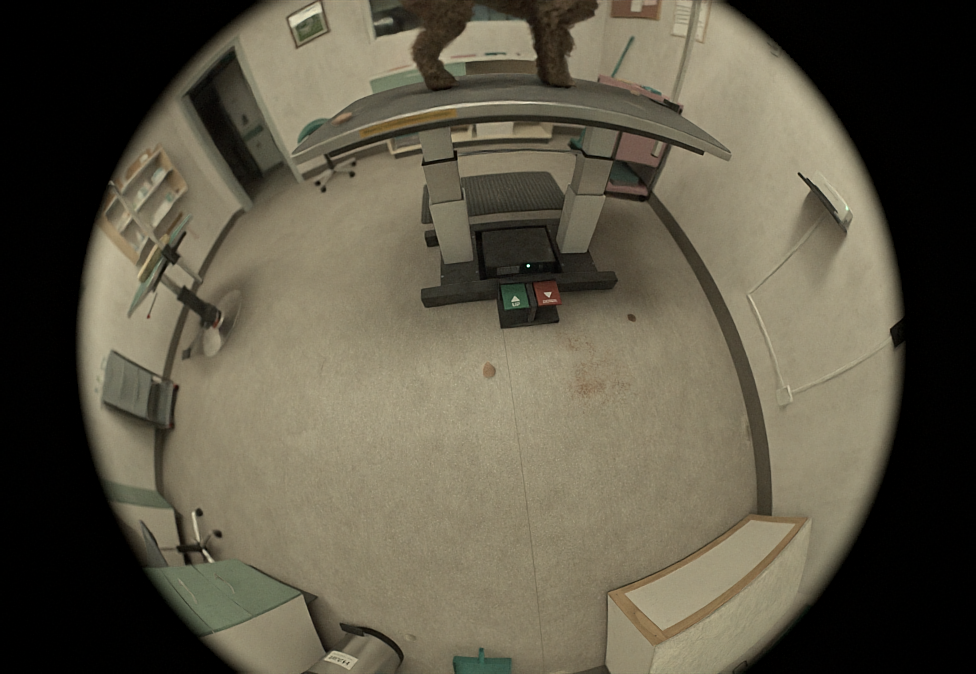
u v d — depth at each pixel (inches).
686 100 26.32
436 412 36.80
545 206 54.78
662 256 48.53
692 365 37.72
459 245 40.35
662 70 26.15
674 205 47.12
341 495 31.21
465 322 42.77
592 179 29.80
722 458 30.00
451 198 31.79
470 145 72.00
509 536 28.93
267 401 37.60
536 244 43.24
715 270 39.50
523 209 54.33
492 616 22.85
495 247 43.17
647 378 37.39
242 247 61.73
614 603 19.34
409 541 28.61
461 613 23.15
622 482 31.04
